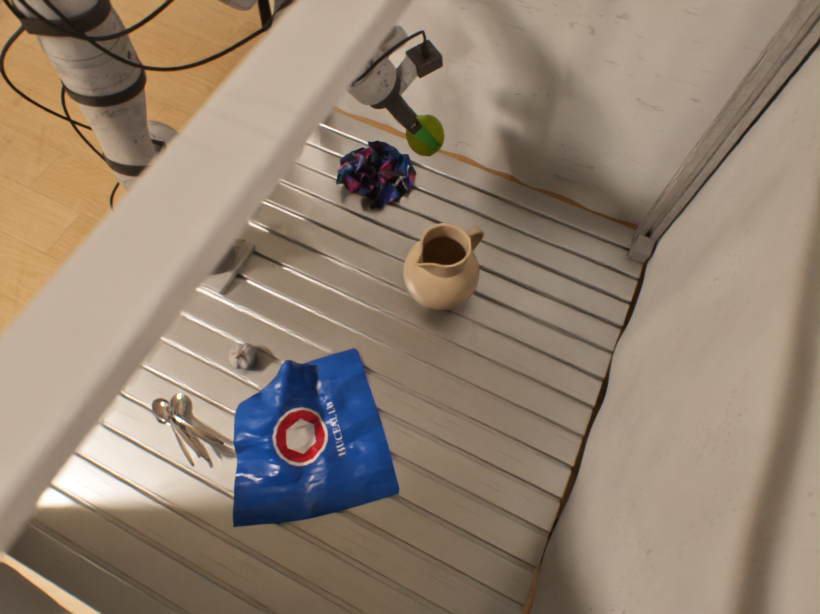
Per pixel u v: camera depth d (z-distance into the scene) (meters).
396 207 1.176
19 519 0.150
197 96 2.248
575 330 1.061
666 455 0.604
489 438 0.969
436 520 0.920
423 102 1.146
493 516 0.914
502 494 0.929
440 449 0.959
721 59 0.804
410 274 0.990
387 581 0.880
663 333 0.806
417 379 1.013
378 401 0.993
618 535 0.613
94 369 0.158
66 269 0.172
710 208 0.867
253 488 0.919
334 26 0.221
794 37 0.696
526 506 0.921
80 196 2.025
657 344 0.816
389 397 0.997
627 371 0.920
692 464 0.530
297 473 0.927
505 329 1.059
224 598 0.854
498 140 1.144
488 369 1.024
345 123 1.275
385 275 1.105
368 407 0.985
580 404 1.011
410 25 1.006
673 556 0.469
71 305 0.166
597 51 0.882
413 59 0.819
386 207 1.176
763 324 0.504
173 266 0.173
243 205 0.189
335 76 0.212
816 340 0.414
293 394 0.958
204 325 1.063
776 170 0.661
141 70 0.682
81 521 0.898
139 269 0.172
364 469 0.935
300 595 0.858
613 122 0.979
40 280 1.874
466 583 0.870
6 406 0.153
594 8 0.823
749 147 0.797
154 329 0.171
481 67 1.015
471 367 1.025
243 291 1.083
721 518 0.425
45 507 0.906
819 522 0.320
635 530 0.574
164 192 0.185
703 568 0.416
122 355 0.162
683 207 1.031
